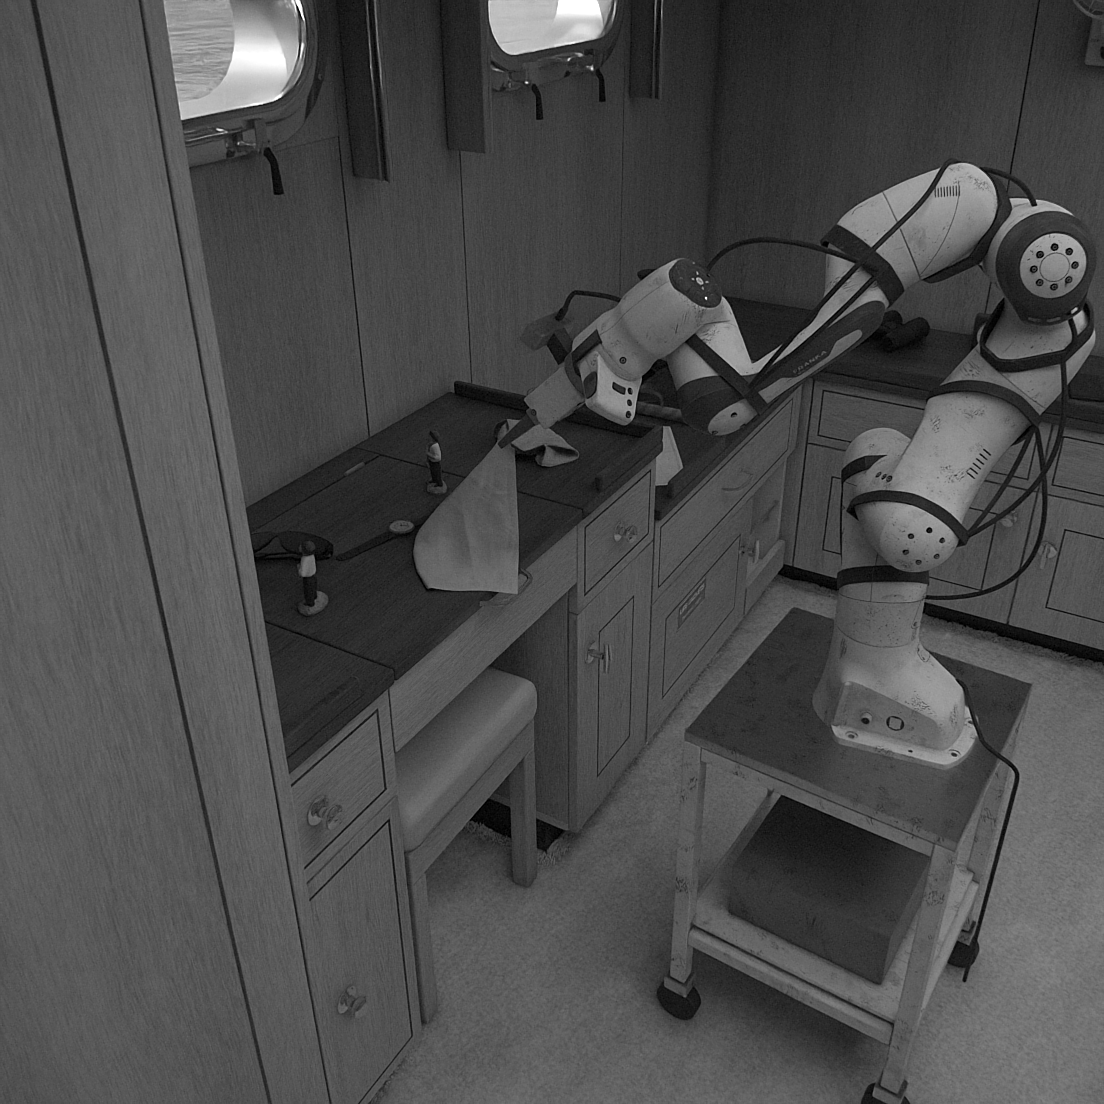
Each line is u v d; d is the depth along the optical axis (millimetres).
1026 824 2173
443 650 1458
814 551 2812
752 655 1673
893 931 1550
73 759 789
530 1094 1685
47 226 670
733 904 1693
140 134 711
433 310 2019
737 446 2310
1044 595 2552
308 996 1136
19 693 735
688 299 1241
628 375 1322
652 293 1255
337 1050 1471
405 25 1768
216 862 955
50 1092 846
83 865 822
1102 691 2538
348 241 1780
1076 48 2411
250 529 1651
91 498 748
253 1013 1058
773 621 2793
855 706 1489
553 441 1849
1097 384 2481
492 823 2157
